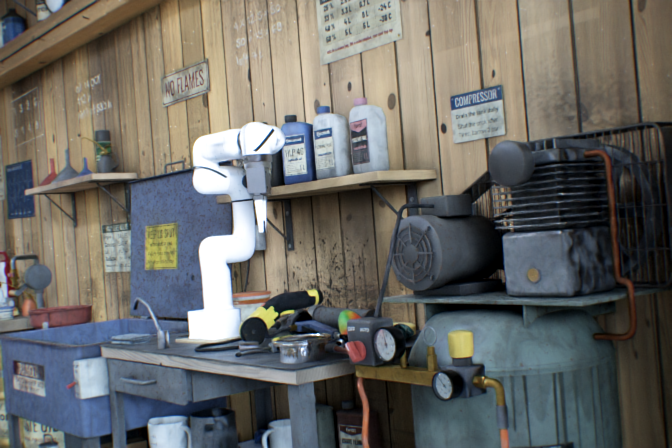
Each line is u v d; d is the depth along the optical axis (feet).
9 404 10.214
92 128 13.043
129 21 11.938
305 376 6.001
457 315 5.480
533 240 5.242
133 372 7.911
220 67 10.171
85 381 8.345
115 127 12.431
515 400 5.037
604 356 5.234
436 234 5.718
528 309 5.172
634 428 6.152
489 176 6.315
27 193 13.467
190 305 10.283
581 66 6.341
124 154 12.257
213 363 6.795
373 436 7.724
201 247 8.047
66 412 8.844
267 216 9.571
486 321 5.254
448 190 7.425
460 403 5.171
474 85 7.139
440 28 7.402
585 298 4.965
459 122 7.272
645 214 5.421
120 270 12.500
